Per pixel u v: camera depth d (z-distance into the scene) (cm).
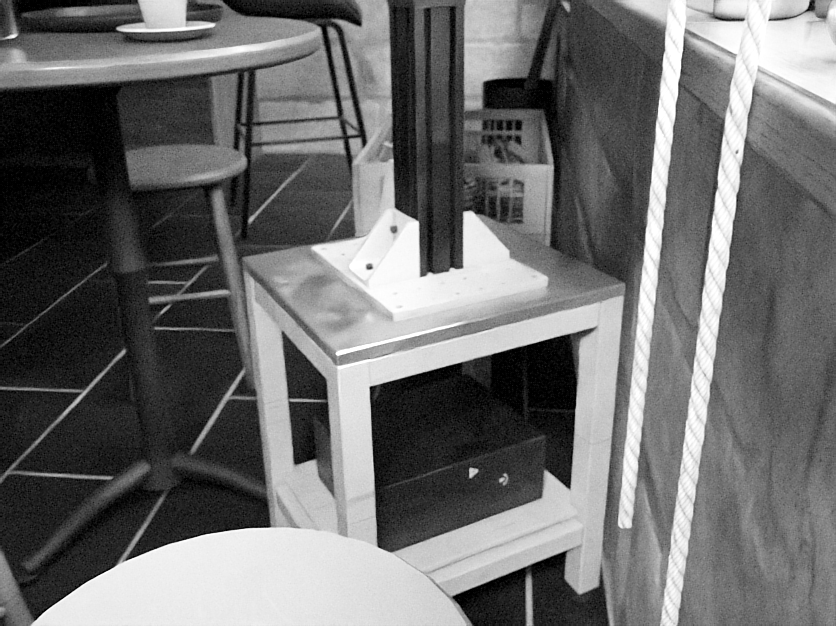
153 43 94.9
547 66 342.1
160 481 130.6
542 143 195.4
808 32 48.8
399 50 89.5
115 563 124.0
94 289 224.9
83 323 204.4
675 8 42.7
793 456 44.8
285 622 50.9
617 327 98.6
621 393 113.3
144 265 119.3
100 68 82.1
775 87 33.1
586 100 181.1
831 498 39.0
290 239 260.2
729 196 36.9
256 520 132.8
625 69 115.4
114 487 126.9
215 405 166.4
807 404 42.9
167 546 57.4
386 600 52.3
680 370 73.9
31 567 119.5
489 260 100.5
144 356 123.8
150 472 130.4
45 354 189.0
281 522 120.9
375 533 92.1
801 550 43.5
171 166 158.7
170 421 161.1
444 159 92.7
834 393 39.4
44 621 51.2
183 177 150.7
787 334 46.1
